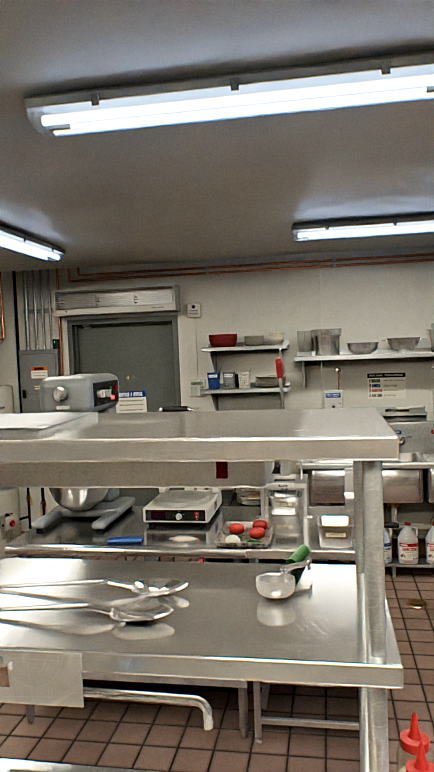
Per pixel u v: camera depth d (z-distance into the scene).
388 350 5.125
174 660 0.813
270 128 2.214
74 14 1.430
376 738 0.794
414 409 5.130
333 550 2.642
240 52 1.641
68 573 1.134
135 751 2.761
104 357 5.646
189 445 0.790
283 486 3.164
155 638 0.862
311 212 3.613
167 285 5.204
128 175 2.730
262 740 2.805
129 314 5.479
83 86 1.813
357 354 4.976
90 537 2.962
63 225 3.718
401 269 5.074
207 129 2.201
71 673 0.834
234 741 2.805
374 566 0.779
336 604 0.954
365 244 4.825
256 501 4.929
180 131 2.211
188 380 5.408
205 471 0.892
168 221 3.715
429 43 1.630
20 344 5.667
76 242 4.287
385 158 2.621
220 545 2.739
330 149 2.474
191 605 0.970
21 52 1.598
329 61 1.712
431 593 4.383
